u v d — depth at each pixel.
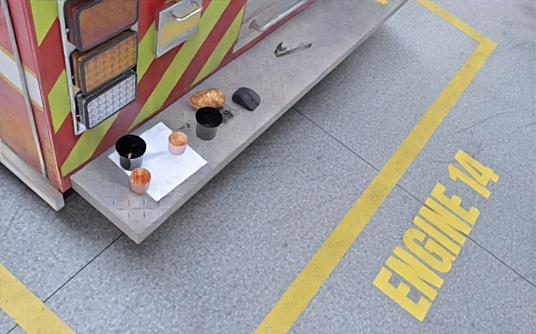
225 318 1.897
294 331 1.936
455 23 3.463
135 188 1.453
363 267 2.176
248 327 1.900
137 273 1.909
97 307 1.802
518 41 3.539
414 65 3.078
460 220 2.465
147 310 1.841
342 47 2.106
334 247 2.195
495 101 3.079
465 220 2.475
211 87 1.789
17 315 1.720
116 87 1.293
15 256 1.831
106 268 1.890
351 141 2.582
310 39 2.082
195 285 1.940
